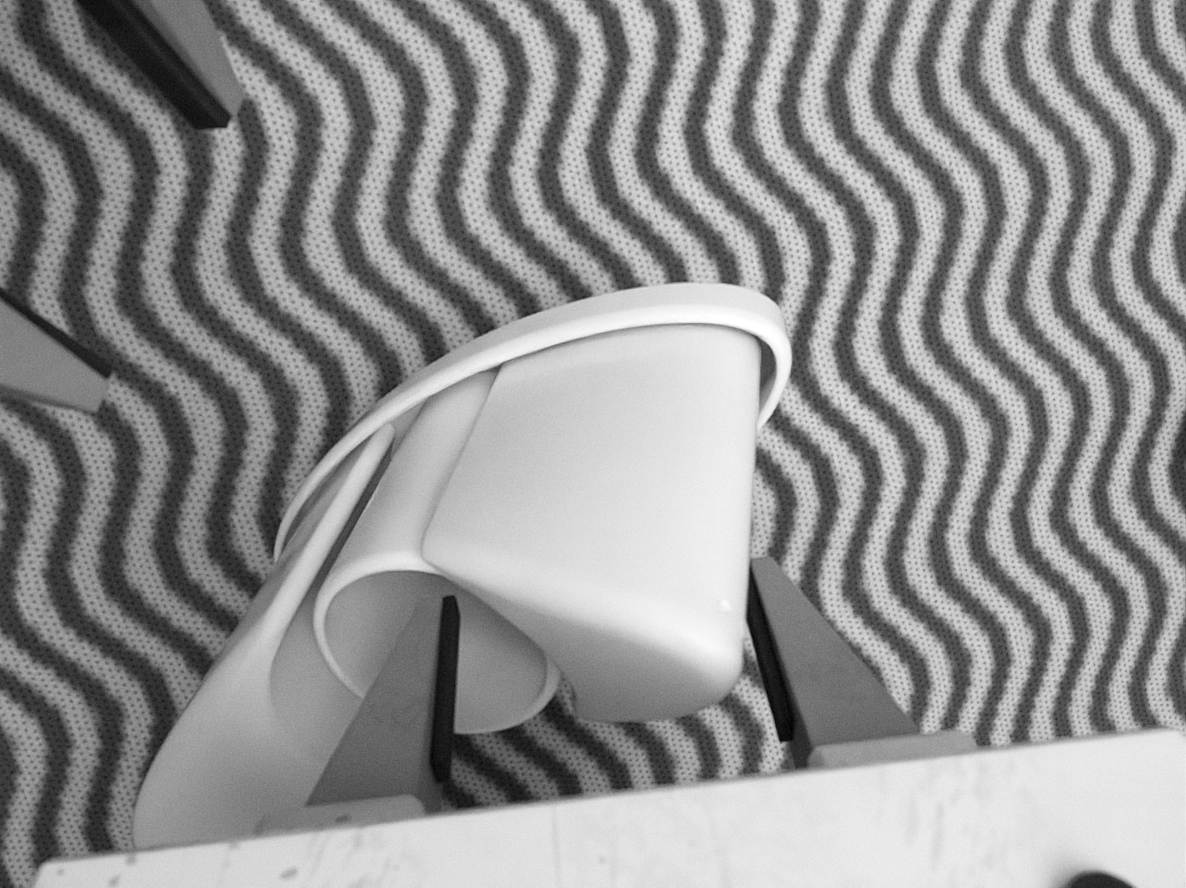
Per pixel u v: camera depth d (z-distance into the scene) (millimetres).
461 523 142
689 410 151
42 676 241
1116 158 271
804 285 261
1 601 237
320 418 244
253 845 88
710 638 116
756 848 83
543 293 249
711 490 136
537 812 88
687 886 81
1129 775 86
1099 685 292
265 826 113
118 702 245
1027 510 281
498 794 265
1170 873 78
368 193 239
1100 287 275
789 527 269
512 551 131
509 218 245
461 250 244
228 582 245
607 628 121
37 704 242
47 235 228
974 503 278
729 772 276
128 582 241
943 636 281
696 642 115
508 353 178
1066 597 287
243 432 241
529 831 86
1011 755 88
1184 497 289
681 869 82
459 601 196
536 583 126
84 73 225
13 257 228
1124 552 288
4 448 233
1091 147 269
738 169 254
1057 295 273
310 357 242
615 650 124
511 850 85
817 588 273
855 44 255
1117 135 270
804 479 268
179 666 246
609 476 139
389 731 127
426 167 240
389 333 244
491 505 143
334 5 232
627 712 139
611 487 137
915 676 282
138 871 87
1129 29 267
